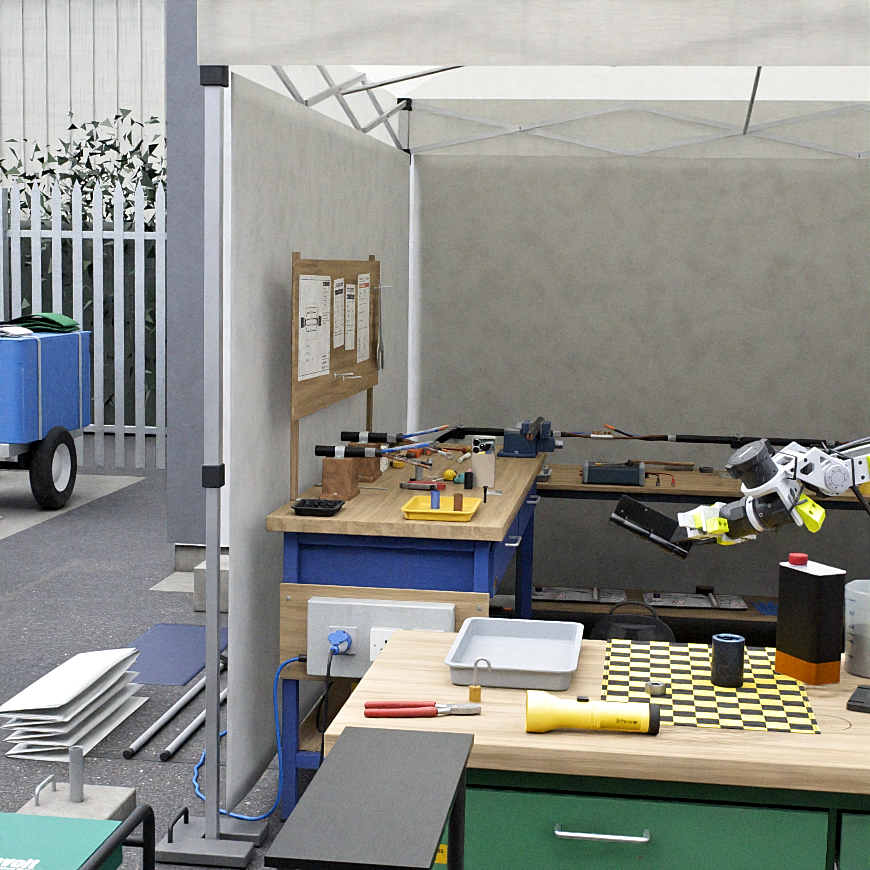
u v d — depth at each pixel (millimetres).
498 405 6778
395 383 6515
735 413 6633
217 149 3791
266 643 4417
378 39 3688
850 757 2166
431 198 6715
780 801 2191
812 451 2273
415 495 4512
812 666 2529
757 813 2182
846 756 2170
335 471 4409
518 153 6700
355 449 4431
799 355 6566
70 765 4151
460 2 3653
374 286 5457
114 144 13239
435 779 1710
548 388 6737
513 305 6717
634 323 6651
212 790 3993
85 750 4799
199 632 6344
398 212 6520
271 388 4364
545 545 6821
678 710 2373
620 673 2582
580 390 6718
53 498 9219
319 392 4597
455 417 6810
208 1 3739
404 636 2813
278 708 4601
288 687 4179
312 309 4454
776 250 6528
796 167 6477
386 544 4099
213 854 3899
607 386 6698
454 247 6725
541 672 2463
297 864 1477
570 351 6704
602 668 2617
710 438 6203
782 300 6549
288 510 4197
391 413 6451
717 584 6730
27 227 13097
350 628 4055
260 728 4369
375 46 3691
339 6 3692
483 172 6669
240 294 3996
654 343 6649
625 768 2172
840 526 6624
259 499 4271
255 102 4075
